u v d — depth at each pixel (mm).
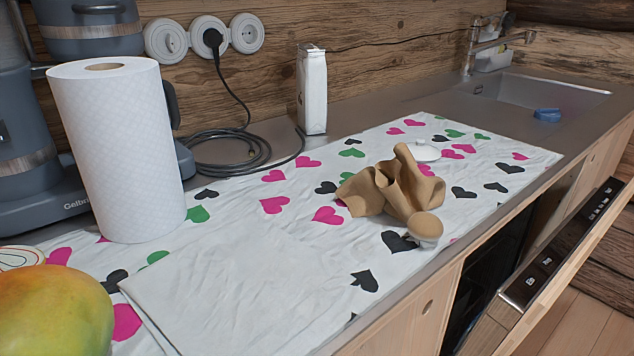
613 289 1560
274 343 377
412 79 1326
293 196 630
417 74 1335
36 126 523
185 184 661
